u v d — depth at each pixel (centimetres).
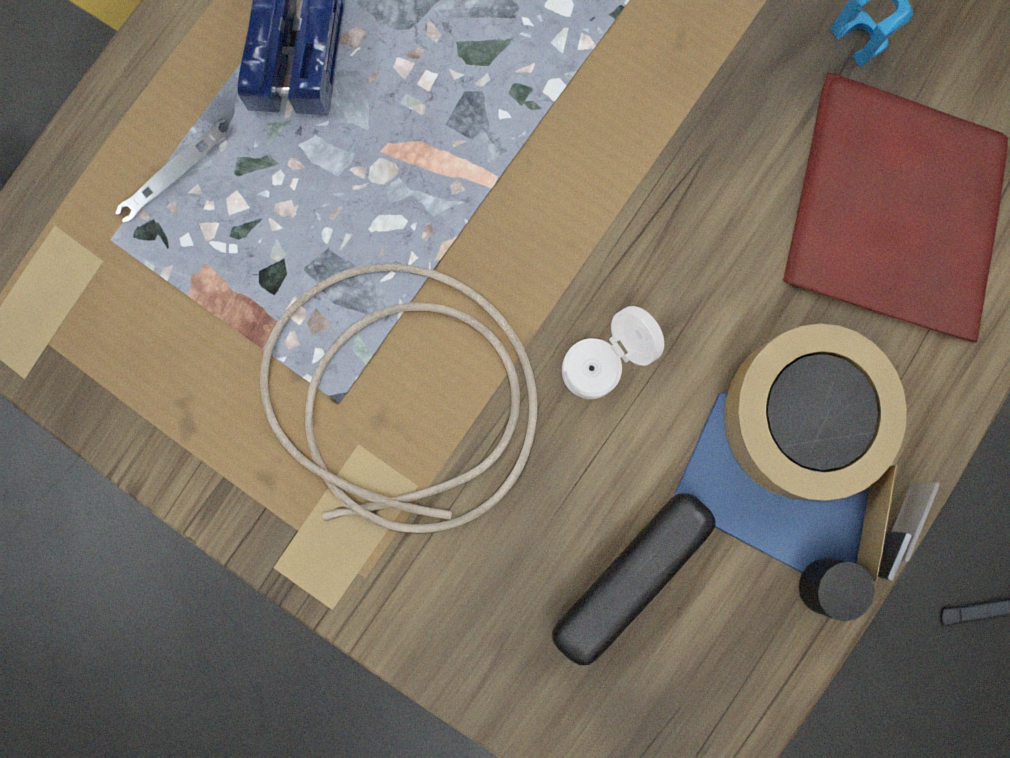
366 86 79.6
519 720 76.0
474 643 76.5
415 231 78.7
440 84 79.6
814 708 160.0
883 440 72.4
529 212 79.0
